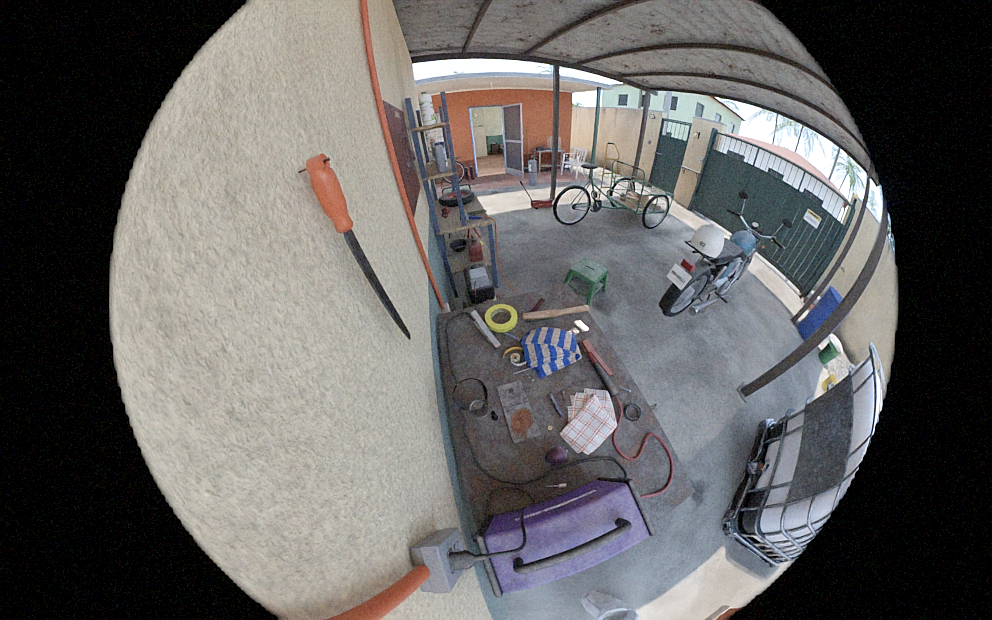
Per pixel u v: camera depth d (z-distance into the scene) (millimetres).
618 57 1632
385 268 429
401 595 65
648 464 415
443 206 2003
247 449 58
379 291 306
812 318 1050
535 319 816
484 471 453
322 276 203
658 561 472
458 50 1821
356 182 323
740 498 507
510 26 1207
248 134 75
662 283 2096
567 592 459
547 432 526
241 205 87
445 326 821
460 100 4044
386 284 418
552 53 1922
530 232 2991
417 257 805
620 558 562
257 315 102
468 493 416
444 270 1821
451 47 1693
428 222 1395
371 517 131
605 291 2062
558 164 5982
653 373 1392
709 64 863
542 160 5784
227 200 72
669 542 544
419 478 273
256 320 100
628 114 4383
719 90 1348
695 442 957
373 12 271
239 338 81
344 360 211
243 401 70
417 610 69
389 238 492
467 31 1300
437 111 4101
